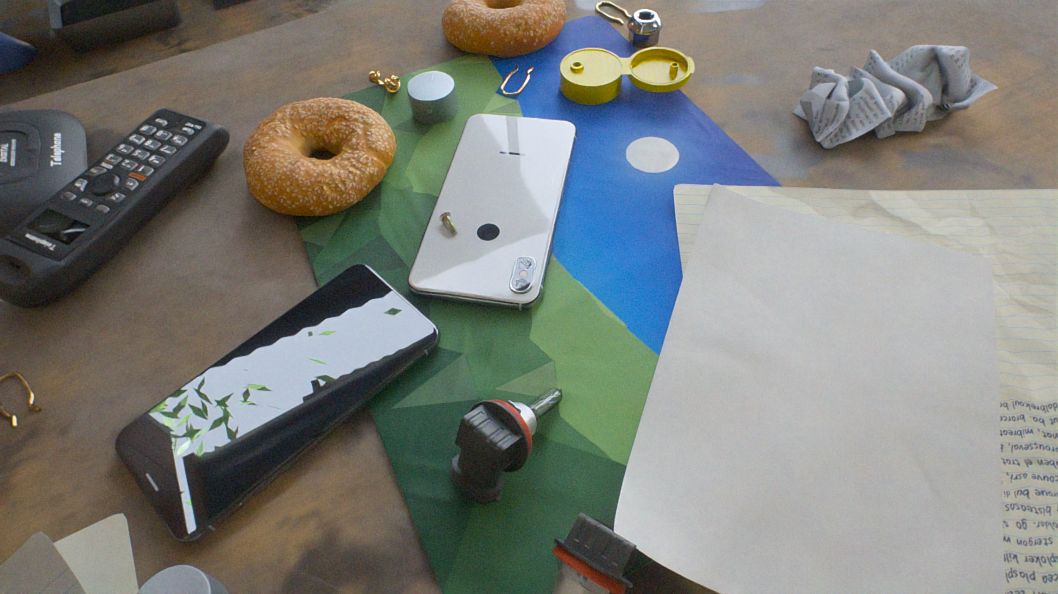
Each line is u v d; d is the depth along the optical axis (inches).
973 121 15.93
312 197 14.20
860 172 15.09
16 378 12.84
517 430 10.27
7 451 11.93
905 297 12.86
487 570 10.27
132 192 14.22
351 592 10.26
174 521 10.68
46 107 17.89
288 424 11.57
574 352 12.51
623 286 13.37
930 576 9.98
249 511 11.08
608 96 16.66
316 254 14.24
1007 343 12.26
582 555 9.08
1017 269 13.27
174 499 10.89
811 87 16.66
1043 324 12.50
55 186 15.22
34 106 17.94
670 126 16.16
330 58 18.64
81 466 11.70
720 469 10.99
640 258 13.77
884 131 15.66
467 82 17.55
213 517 10.68
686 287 13.15
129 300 13.85
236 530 10.91
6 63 59.97
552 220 14.10
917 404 11.51
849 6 19.01
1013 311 12.69
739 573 10.08
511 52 17.67
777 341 12.36
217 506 10.78
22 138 15.95
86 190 14.32
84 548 10.82
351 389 11.90
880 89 16.11
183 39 62.18
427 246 13.82
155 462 11.29
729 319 12.70
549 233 13.88
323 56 18.71
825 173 15.12
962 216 14.15
